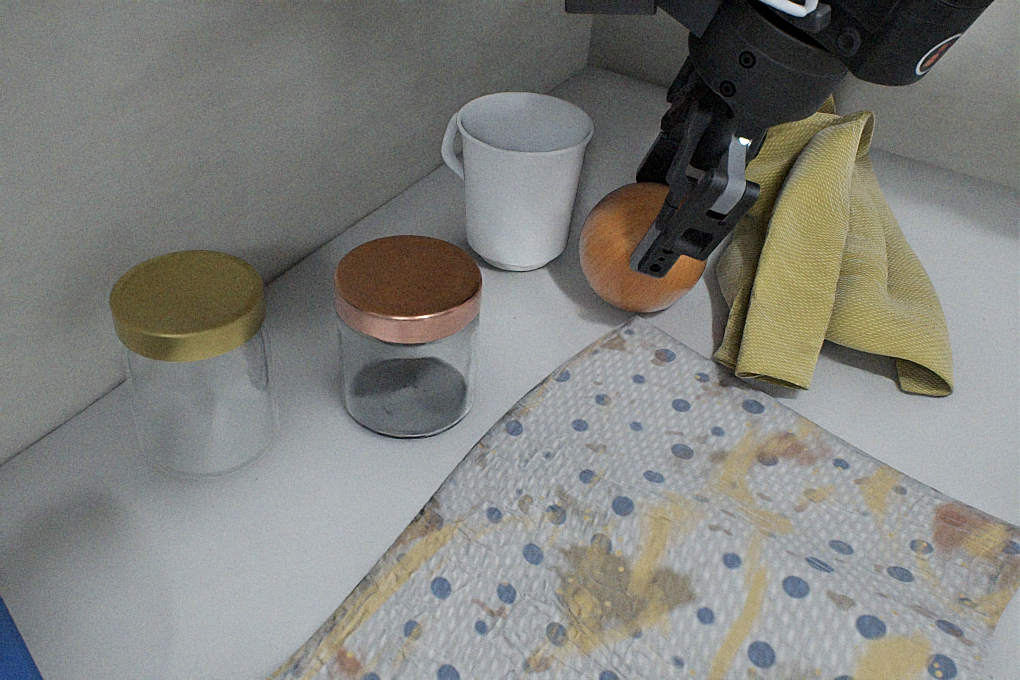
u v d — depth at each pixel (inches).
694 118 19.61
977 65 29.24
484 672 15.96
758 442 20.51
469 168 23.61
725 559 17.34
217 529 18.04
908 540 18.65
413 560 17.59
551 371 22.13
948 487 20.02
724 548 17.48
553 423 20.60
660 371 22.15
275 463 19.41
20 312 18.14
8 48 16.03
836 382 22.43
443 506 18.63
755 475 19.76
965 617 17.06
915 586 17.65
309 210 24.65
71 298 19.06
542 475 19.37
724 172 18.48
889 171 30.70
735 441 20.50
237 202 22.21
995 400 22.27
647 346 22.84
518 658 16.21
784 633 16.45
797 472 19.88
